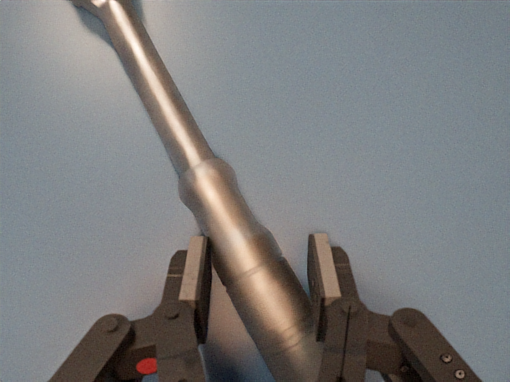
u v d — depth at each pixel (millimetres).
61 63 208
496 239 195
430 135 206
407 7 223
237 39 214
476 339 184
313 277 160
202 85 207
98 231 190
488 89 214
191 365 112
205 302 157
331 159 201
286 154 201
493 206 199
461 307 187
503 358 182
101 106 203
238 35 215
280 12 219
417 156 203
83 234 189
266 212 194
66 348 177
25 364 174
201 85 207
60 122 201
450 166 202
